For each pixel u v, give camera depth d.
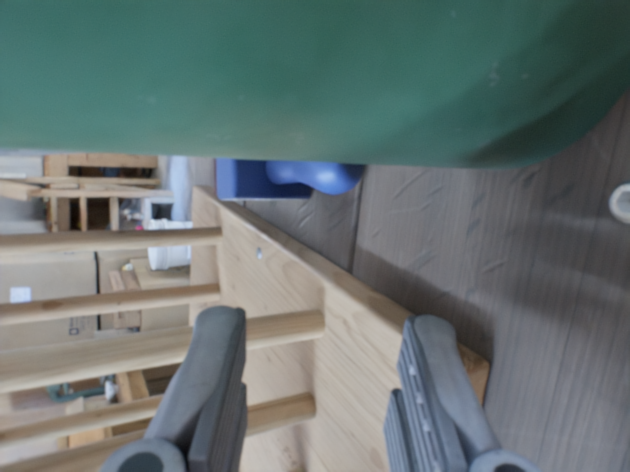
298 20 0.078
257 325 0.231
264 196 0.260
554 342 0.154
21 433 0.360
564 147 0.145
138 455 0.088
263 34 0.078
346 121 0.102
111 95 0.078
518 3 0.097
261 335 0.230
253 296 0.340
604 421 0.141
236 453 0.131
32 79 0.071
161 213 4.473
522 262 0.163
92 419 0.384
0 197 4.020
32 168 4.098
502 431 0.174
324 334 0.250
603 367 0.140
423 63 0.095
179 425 0.096
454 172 0.190
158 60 0.075
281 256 0.295
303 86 0.089
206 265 0.446
